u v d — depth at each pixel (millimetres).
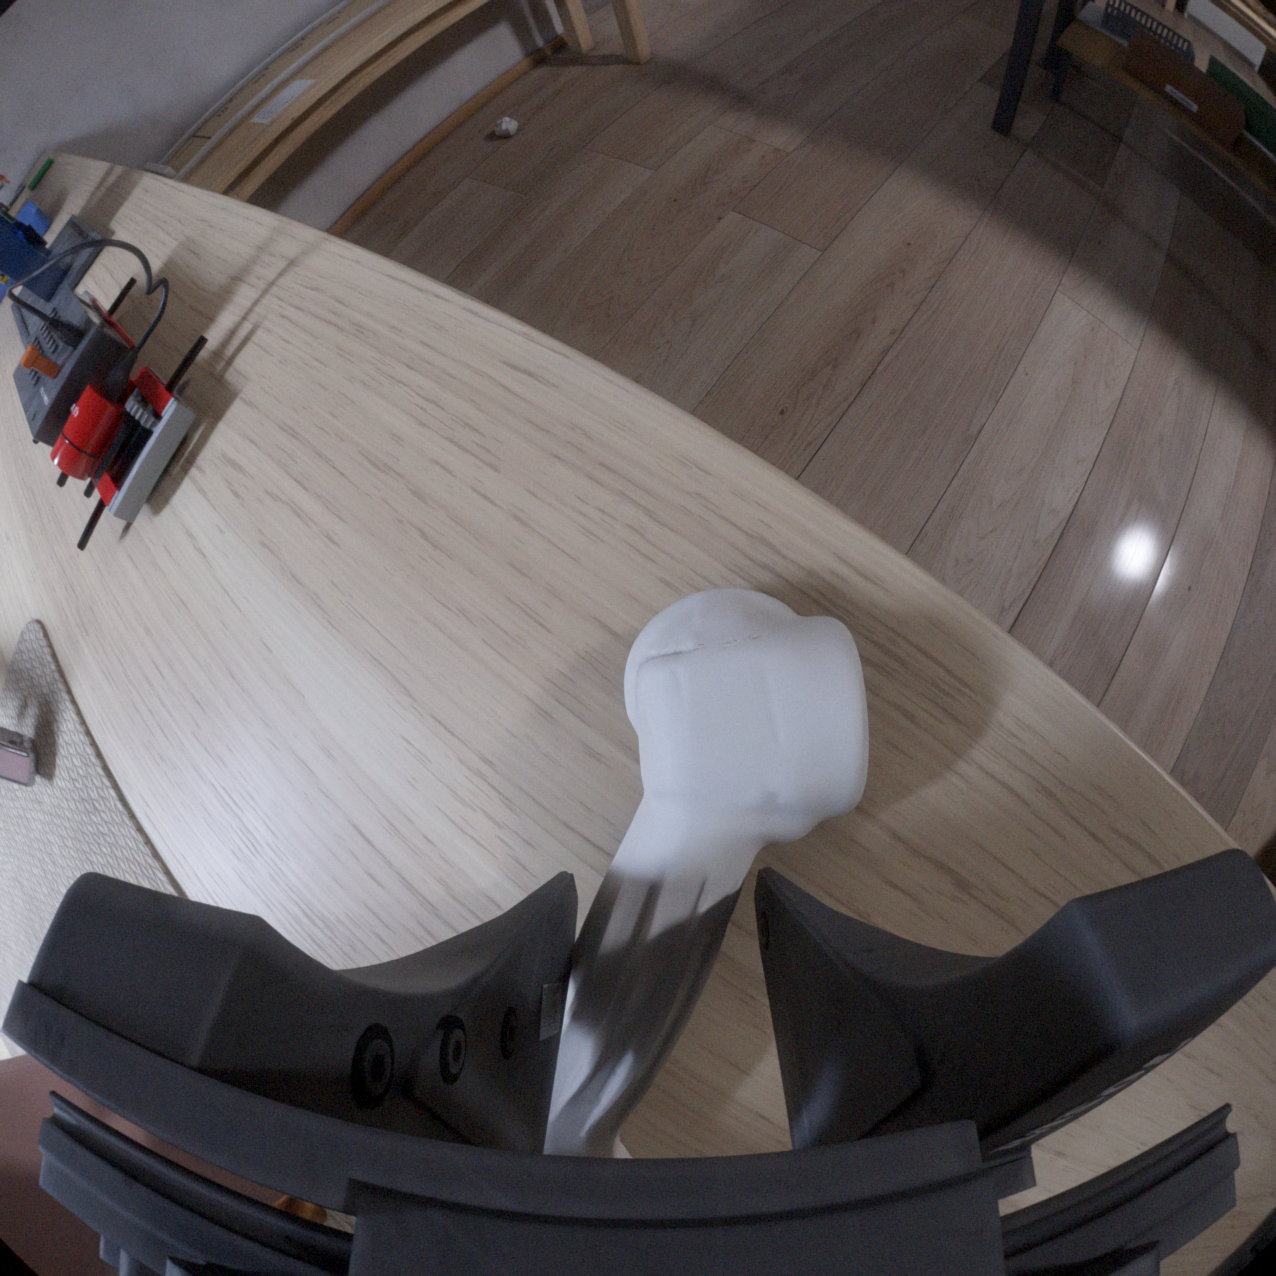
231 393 200
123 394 192
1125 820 131
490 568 170
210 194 235
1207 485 805
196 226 231
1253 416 793
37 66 282
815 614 154
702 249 1021
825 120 1035
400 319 189
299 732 173
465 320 184
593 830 155
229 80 676
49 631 206
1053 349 890
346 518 180
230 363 203
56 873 186
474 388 179
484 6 949
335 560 179
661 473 165
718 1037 142
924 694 146
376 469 181
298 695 175
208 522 192
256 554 185
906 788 144
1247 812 712
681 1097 140
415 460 179
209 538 191
